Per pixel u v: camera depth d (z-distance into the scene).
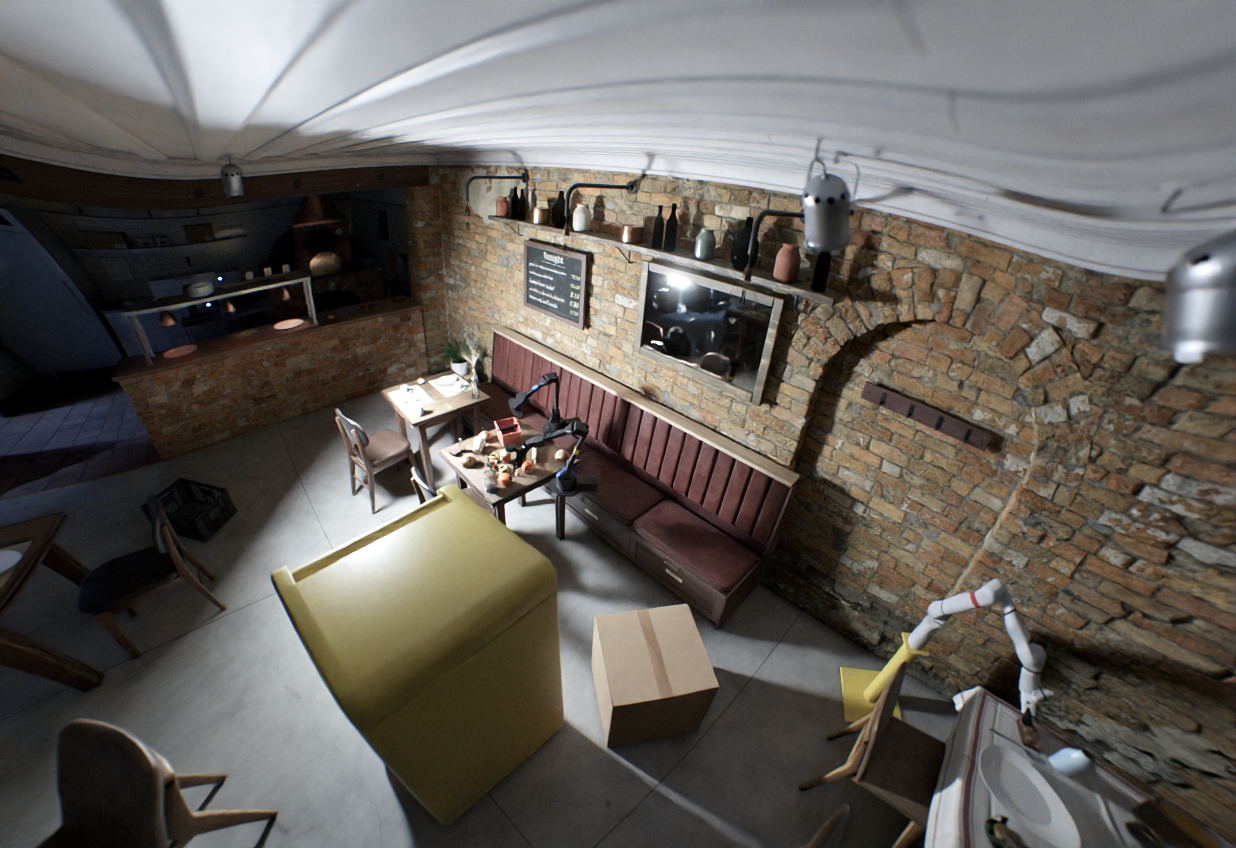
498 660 1.439
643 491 3.239
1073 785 1.288
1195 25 0.265
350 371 4.761
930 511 2.255
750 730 2.165
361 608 1.256
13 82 0.802
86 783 1.177
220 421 3.806
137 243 4.947
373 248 6.711
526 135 1.932
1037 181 0.769
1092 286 1.357
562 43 0.428
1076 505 1.588
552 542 3.331
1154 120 0.340
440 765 1.375
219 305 5.552
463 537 1.588
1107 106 0.339
